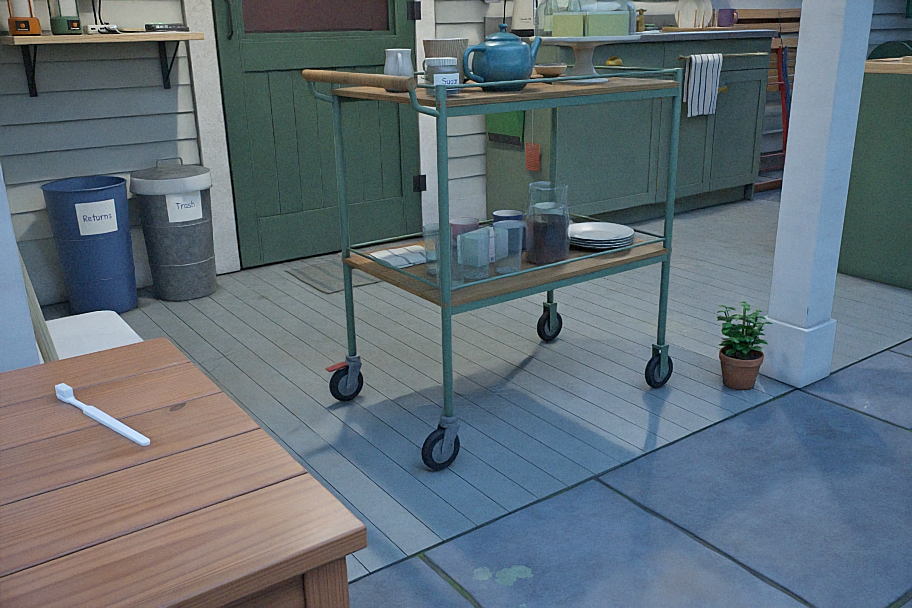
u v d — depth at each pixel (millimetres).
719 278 3219
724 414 2113
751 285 3127
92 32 2773
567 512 1705
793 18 5051
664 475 1835
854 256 3192
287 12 3447
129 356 1019
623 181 3930
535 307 2933
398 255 2086
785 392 2233
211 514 684
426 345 2605
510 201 3968
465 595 1470
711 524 1654
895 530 1625
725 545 1588
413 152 3776
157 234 2984
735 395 2219
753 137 4426
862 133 3068
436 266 2017
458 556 1571
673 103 2023
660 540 1607
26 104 2855
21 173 2898
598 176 3824
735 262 3426
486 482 1821
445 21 3734
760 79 4324
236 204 3349
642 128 3913
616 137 3828
